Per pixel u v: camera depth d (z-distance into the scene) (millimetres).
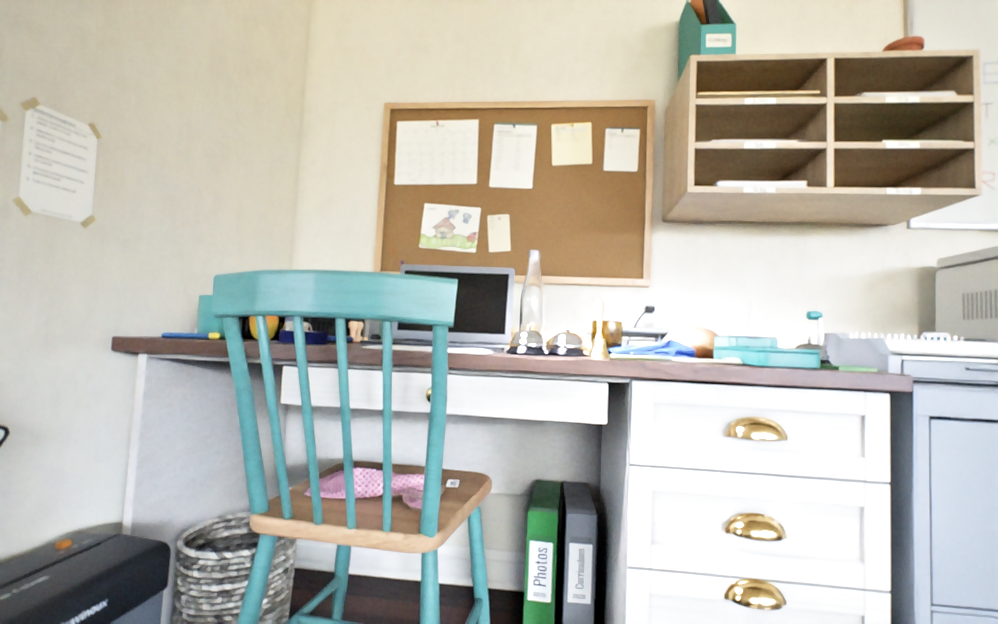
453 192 1558
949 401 805
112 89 957
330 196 1616
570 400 869
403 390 905
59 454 881
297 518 798
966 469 796
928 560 793
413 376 904
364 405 911
